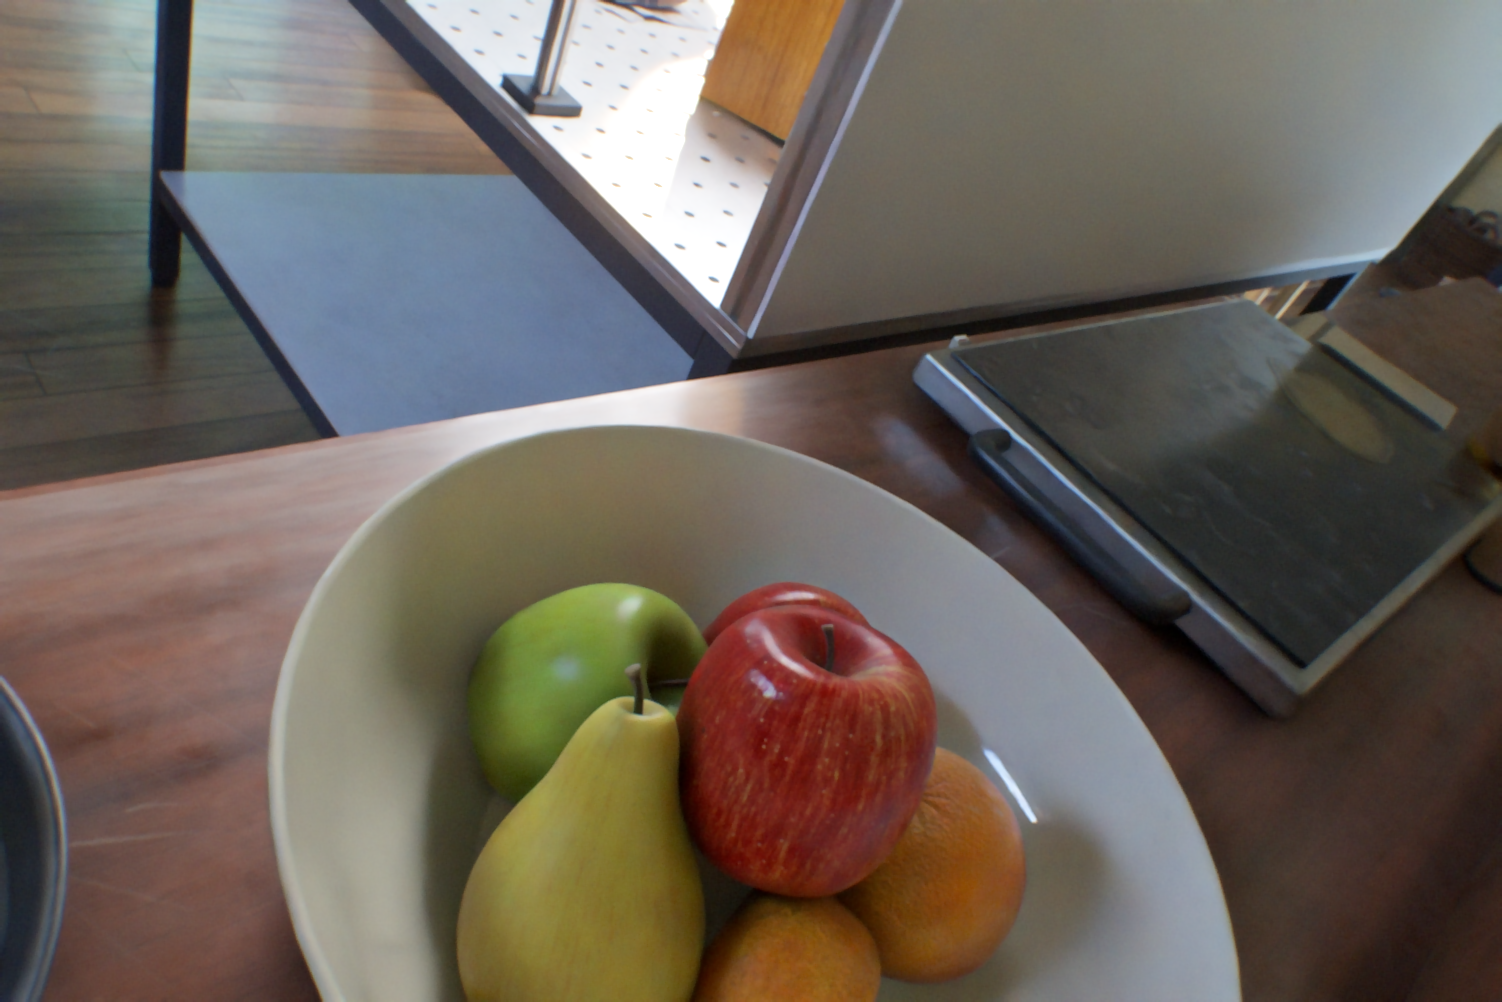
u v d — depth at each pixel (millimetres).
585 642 316
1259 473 720
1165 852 350
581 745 278
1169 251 1324
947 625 423
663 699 338
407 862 306
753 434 595
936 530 421
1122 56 917
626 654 315
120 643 355
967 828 325
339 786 287
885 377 706
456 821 334
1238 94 1130
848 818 274
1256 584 601
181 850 314
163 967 289
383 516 311
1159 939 333
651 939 269
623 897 268
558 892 266
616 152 1017
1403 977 473
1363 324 1363
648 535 412
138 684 347
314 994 299
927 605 425
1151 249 1279
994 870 324
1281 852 504
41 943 262
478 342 1722
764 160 1152
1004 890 327
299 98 2586
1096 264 1201
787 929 291
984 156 884
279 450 447
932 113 794
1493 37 1584
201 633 369
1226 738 555
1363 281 5526
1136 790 368
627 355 1864
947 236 937
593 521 396
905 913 317
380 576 314
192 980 290
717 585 426
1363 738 605
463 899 286
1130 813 366
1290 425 810
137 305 1824
